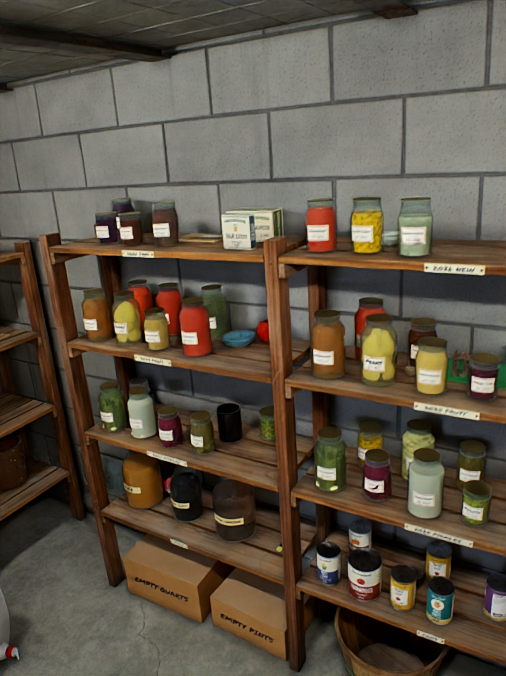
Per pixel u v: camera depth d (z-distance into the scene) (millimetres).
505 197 1343
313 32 1451
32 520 2751
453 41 1289
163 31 1458
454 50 1295
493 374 1247
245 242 1470
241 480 1682
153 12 1252
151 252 1569
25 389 2718
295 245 1534
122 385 2209
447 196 1413
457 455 1634
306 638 1976
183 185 1834
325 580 1695
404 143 1429
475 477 1500
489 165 1338
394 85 1391
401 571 1589
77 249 1727
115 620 2111
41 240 1801
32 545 2566
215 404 2076
